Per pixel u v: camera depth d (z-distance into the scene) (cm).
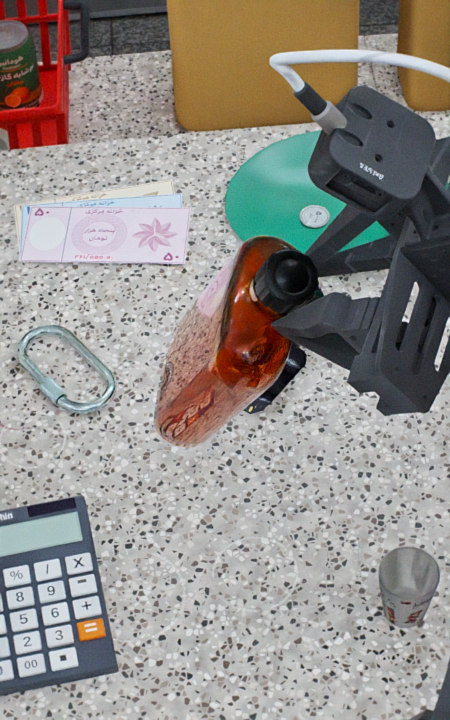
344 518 116.1
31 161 142.6
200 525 116.2
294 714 105.8
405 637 109.3
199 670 108.4
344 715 105.6
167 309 130.2
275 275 76.4
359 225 75.4
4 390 125.4
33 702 107.2
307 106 63.0
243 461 119.9
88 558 112.6
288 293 76.3
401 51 173.5
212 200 138.2
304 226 135.3
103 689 107.7
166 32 292.7
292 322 75.5
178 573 113.6
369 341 69.7
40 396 124.8
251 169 139.0
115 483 119.0
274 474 118.9
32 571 112.4
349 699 106.4
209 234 135.5
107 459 120.5
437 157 72.3
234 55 163.6
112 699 107.2
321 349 76.2
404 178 64.1
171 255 133.7
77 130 174.1
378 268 78.2
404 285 69.1
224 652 109.2
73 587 111.1
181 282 132.0
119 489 118.7
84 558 112.6
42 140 156.0
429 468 118.6
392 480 118.1
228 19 159.2
